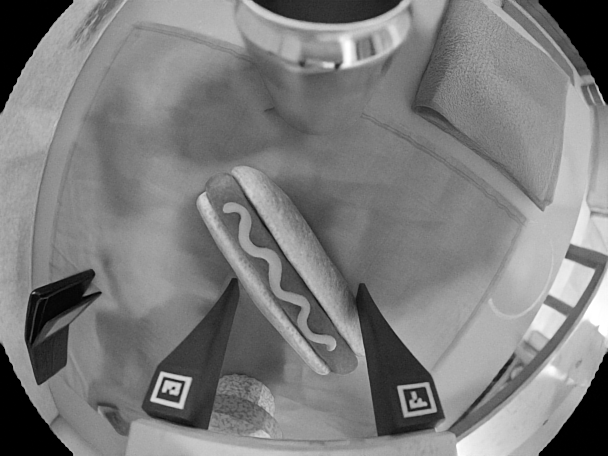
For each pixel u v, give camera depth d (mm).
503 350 198
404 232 185
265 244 141
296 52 66
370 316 132
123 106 177
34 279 209
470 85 154
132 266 197
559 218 178
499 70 154
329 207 184
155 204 188
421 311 193
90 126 180
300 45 64
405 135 175
